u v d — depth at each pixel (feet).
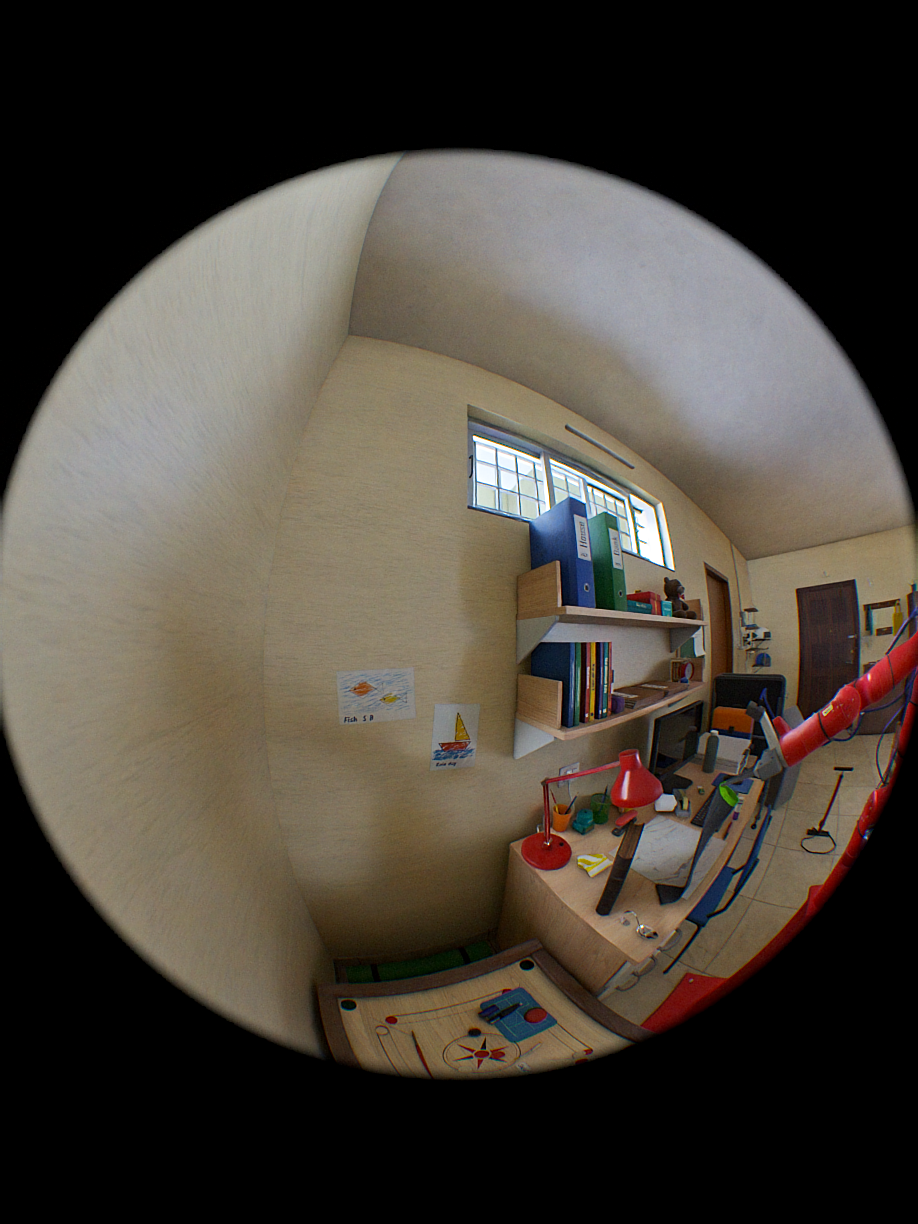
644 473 4.355
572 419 3.571
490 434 3.214
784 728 0.816
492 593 2.594
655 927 0.738
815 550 5.020
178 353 0.288
